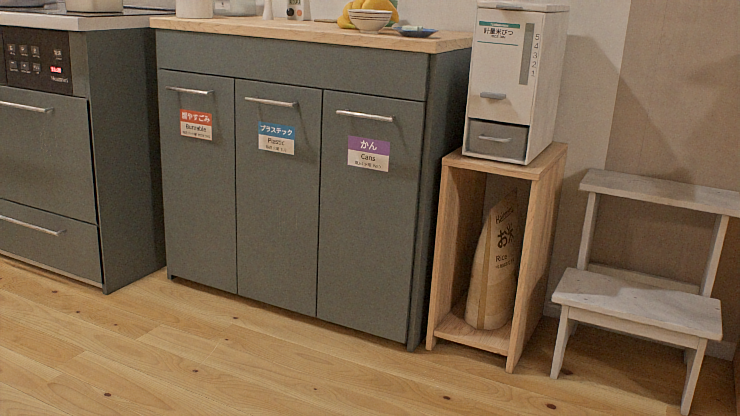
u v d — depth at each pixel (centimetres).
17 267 220.2
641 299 164.3
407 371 173.3
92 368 166.4
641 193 166.4
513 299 188.9
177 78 191.8
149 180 213.0
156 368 168.2
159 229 221.6
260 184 188.4
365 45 161.9
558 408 160.5
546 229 181.7
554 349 187.6
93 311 194.6
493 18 154.6
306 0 205.2
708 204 160.1
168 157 201.7
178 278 219.4
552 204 183.2
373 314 182.9
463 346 186.9
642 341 194.1
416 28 161.4
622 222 189.4
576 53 182.8
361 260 179.9
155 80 206.9
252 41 176.8
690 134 175.0
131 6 230.9
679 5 167.9
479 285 179.8
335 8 212.0
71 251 207.1
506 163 163.8
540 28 150.4
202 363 171.7
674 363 182.8
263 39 175.1
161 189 218.9
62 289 206.9
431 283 177.9
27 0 212.1
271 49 174.8
